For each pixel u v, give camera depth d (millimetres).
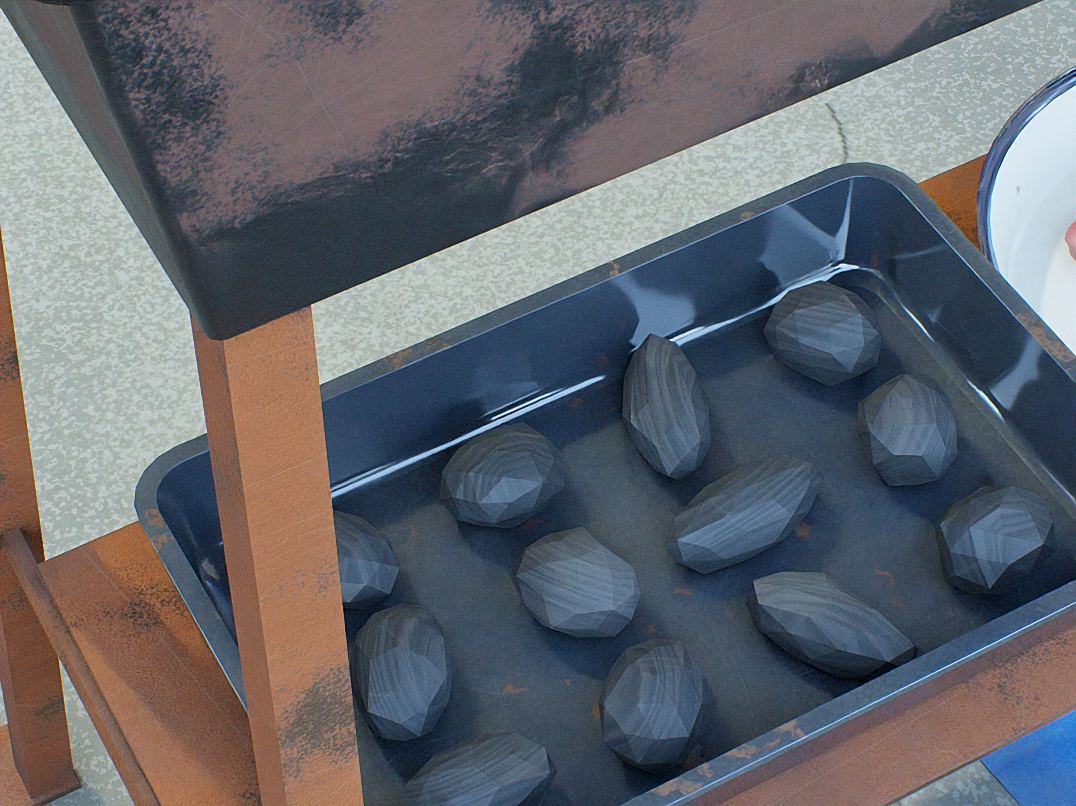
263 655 656
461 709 970
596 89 569
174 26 482
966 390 1061
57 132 1518
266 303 571
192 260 544
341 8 502
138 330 1415
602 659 982
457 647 988
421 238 582
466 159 566
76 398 1384
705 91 593
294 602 645
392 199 563
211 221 536
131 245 1456
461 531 1024
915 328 1084
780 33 589
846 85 1521
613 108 579
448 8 520
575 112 573
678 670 940
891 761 952
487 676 979
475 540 1021
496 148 568
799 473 1009
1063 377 1008
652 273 1056
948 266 1057
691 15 565
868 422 1018
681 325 1081
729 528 992
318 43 507
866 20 603
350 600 985
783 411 1058
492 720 966
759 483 1000
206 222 536
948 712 965
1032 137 1114
